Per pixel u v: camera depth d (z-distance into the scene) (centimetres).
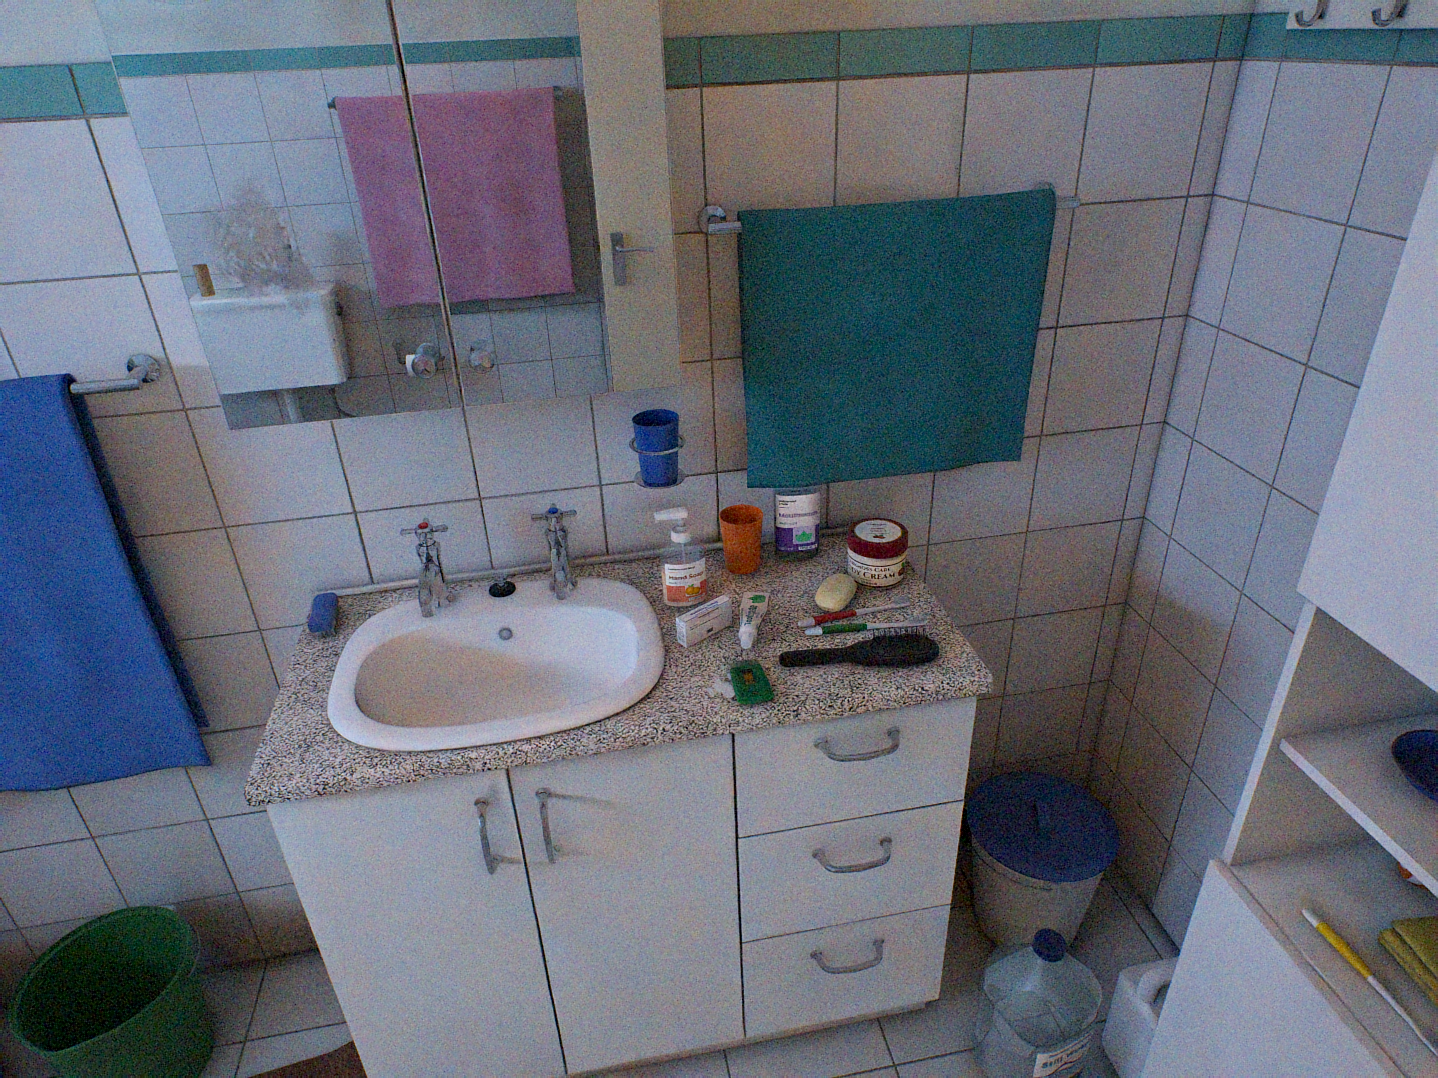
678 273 141.2
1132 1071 159.6
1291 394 140.1
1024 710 199.5
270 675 161.3
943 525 172.5
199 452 140.9
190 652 156.3
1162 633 179.3
